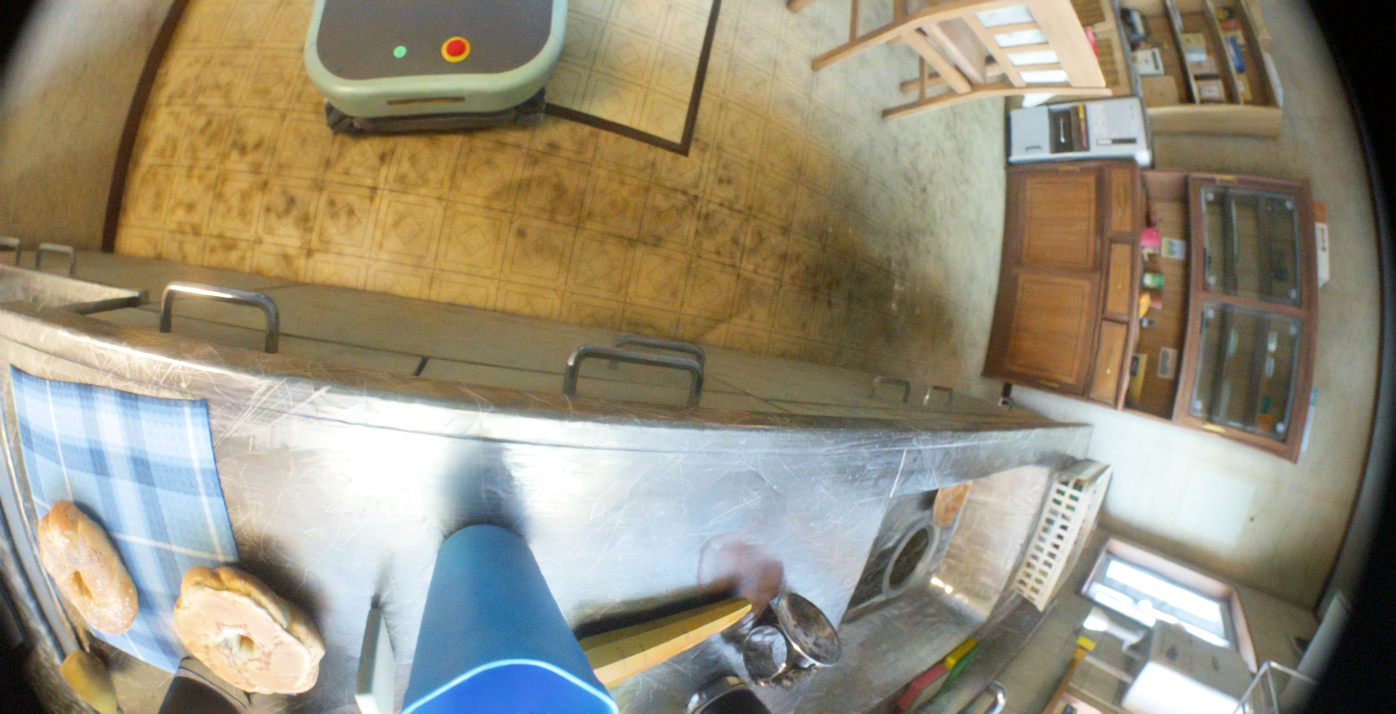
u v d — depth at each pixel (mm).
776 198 1168
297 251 679
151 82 360
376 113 576
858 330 1400
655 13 919
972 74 921
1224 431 739
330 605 150
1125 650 426
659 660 212
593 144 928
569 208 934
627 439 205
